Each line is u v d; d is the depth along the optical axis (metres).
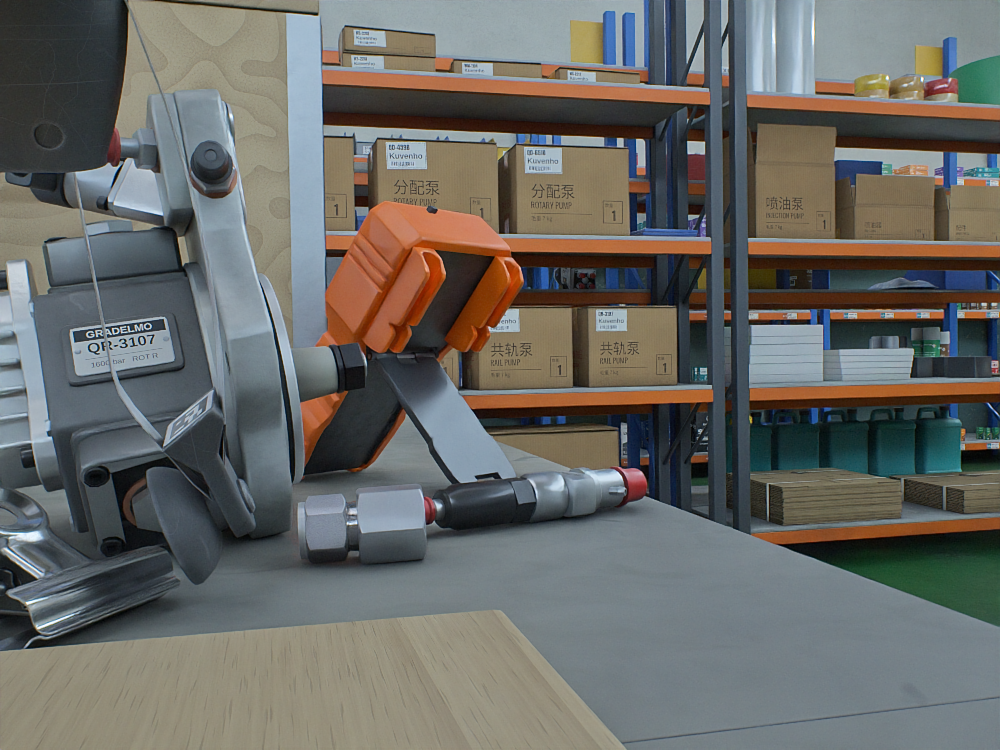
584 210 2.681
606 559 0.356
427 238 0.510
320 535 0.346
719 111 2.762
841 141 3.344
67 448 0.358
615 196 2.702
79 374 0.362
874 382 2.910
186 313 0.390
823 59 5.621
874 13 5.699
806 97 2.835
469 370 2.732
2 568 0.274
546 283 4.749
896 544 3.239
